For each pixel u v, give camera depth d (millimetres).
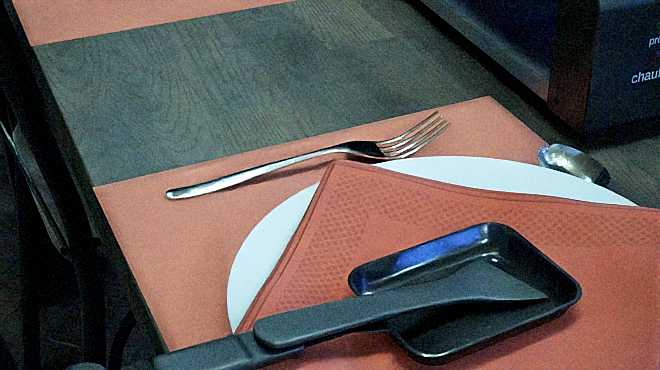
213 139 751
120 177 711
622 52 698
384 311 540
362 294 581
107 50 872
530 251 597
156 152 737
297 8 938
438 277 597
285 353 512
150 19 921
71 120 776
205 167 719
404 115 776
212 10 936
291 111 783
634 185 696
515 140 745
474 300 565
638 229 613
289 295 567
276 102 795
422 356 524
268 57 858
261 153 734
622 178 703
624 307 568
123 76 833
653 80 722
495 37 815
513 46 802
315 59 854
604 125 726
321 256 605
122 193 694
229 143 746
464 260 610
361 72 834
